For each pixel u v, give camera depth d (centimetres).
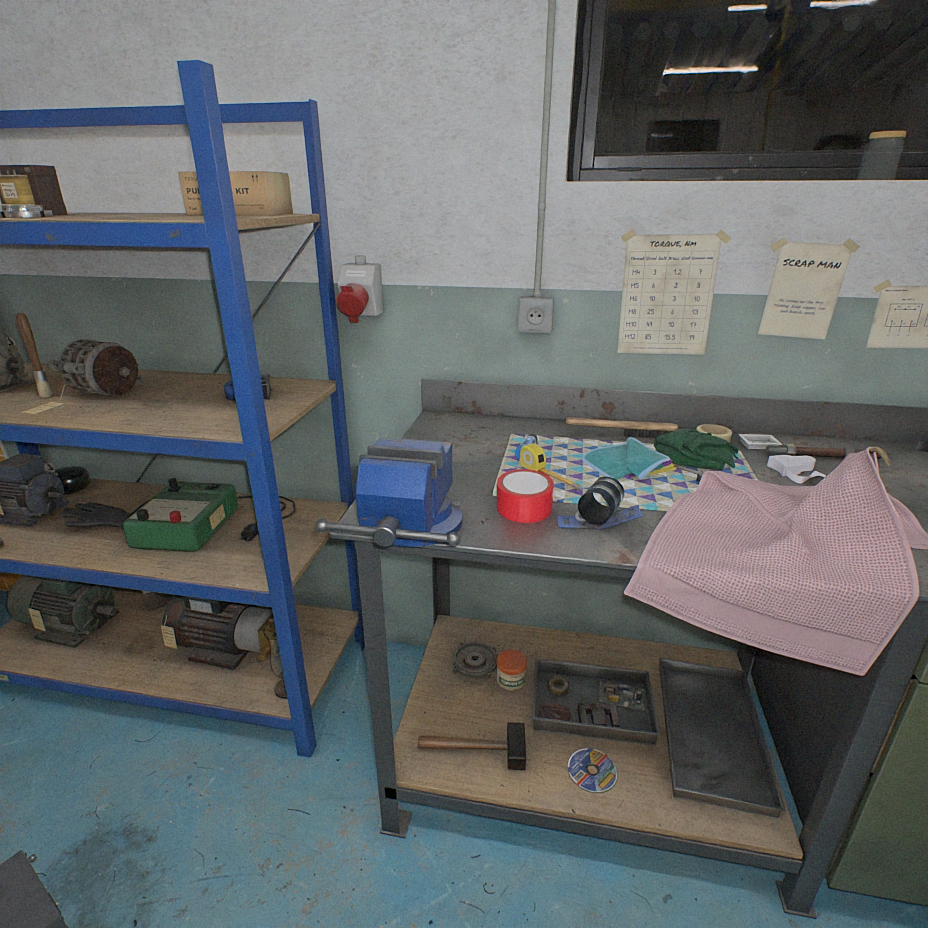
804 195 125.2
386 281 150.0
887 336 133.4
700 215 130.5
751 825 124.1
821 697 127.1
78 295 168.6
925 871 111.9
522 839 139.9
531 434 135.4
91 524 162.9
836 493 98.4
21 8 139.4
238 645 168.3
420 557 184.3
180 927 123.1
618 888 130.0
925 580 89.1
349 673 188.5
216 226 103.4
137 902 127.4
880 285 129.4
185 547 151.8
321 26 129.2
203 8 132.1
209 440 123.0
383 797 135.9
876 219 124.6
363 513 90.1
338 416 166.2
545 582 179.3
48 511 168.9
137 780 154.0
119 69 140.9
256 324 161.8
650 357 145.4
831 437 141.7
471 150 133.8
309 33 130.2
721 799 126.9
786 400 140.2
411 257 146.3
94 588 181.6
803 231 128.0
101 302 168.1
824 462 128.5
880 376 137.2
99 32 138.3
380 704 123.1
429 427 147.9
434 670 164.6
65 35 140.0
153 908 126.4
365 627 114.8
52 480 169.1
